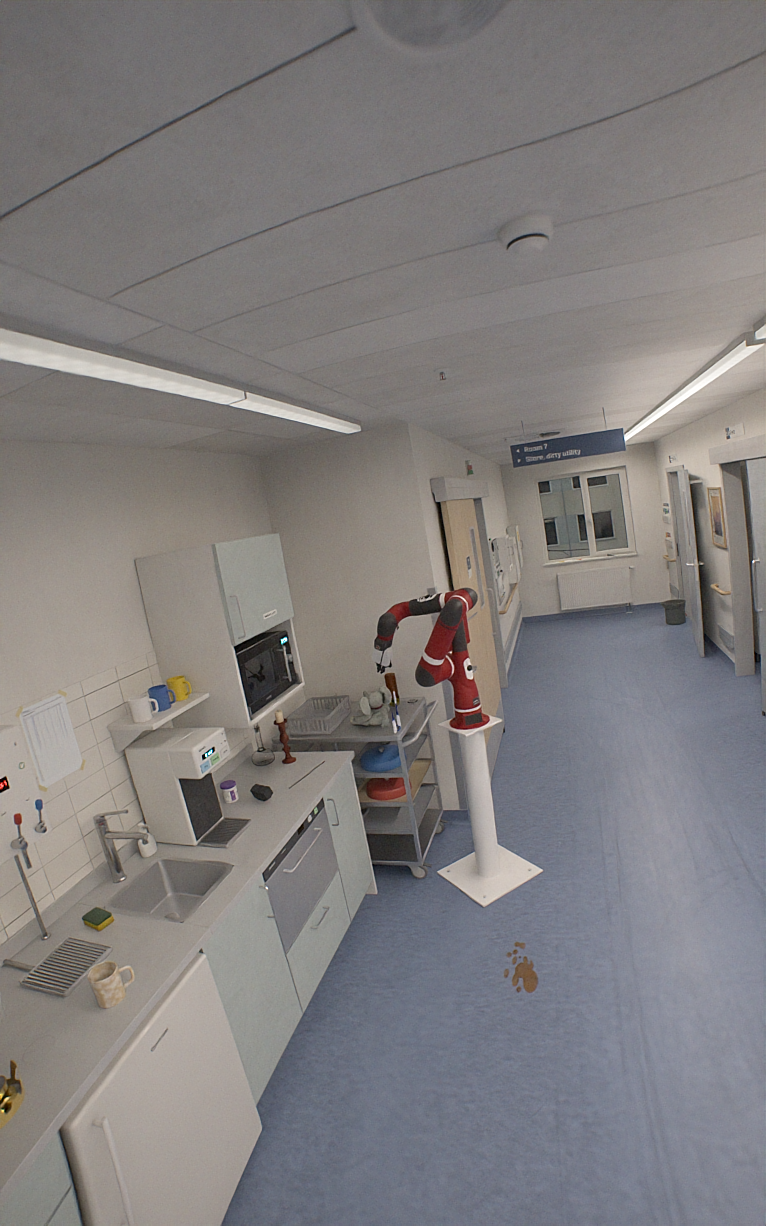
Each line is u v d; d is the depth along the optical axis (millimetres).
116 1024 1293
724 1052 1744
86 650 2114
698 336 1991
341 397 2329
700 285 1418
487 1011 2112
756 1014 1848
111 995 1349
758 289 1496
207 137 627
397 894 3021
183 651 2436
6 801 1474
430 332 1619
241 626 2409
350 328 1478
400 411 2884
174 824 2183
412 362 1942
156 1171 1298
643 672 5828
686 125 734
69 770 1945
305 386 2037
